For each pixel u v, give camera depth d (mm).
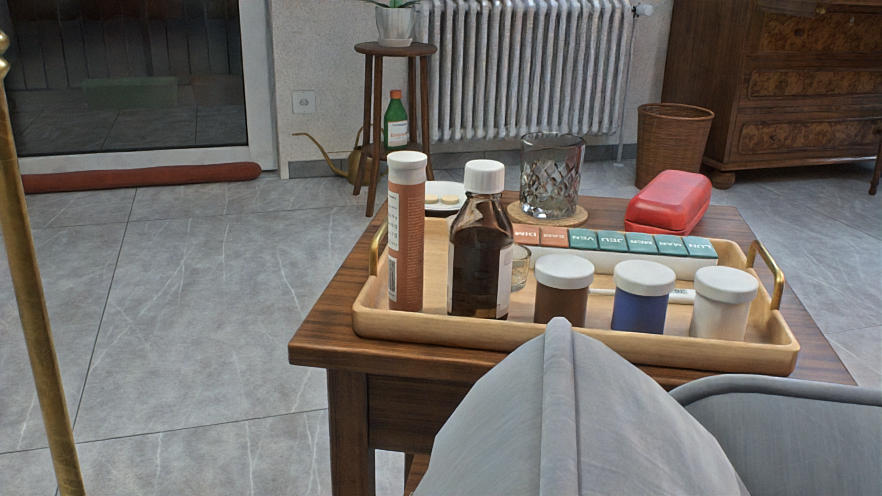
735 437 315
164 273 2022
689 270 722
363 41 2751
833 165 3280
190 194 2659
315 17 2669
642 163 2802
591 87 2940
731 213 937
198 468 1276
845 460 303
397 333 604
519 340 590
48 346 621
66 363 1578
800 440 310
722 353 568
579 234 757
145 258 2114
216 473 1266
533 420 232
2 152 552
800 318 668
